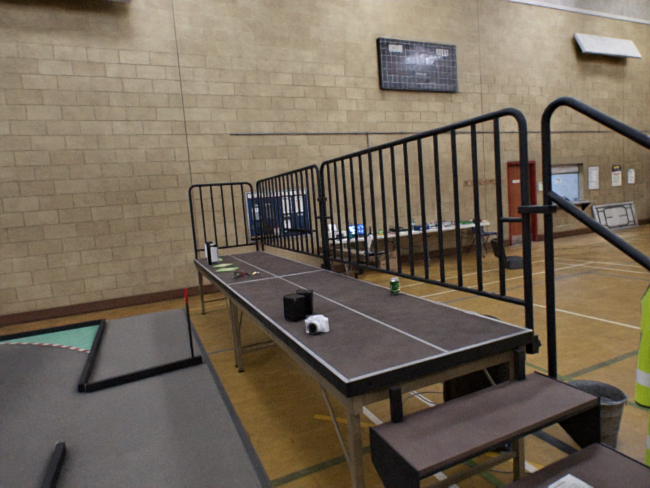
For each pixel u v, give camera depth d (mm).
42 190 6303
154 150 6914
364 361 1744
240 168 7517
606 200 11847
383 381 1624
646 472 1522
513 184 10445
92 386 3557
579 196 11553
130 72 6706
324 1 8012
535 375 1927
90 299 6644
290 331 2232
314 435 2644
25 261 6262
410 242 2801
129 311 6481
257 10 7492
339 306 2673
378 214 8763
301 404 3063
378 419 2772
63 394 3560
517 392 1782
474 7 9523
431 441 1480
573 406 1636
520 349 1901
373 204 3198
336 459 2381
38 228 6307
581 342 3818
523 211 1931
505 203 10243
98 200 6616
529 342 1950
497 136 2044
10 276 6195
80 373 4015
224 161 7394
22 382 3903
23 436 2908
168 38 6912
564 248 9269
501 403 1702
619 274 6374
